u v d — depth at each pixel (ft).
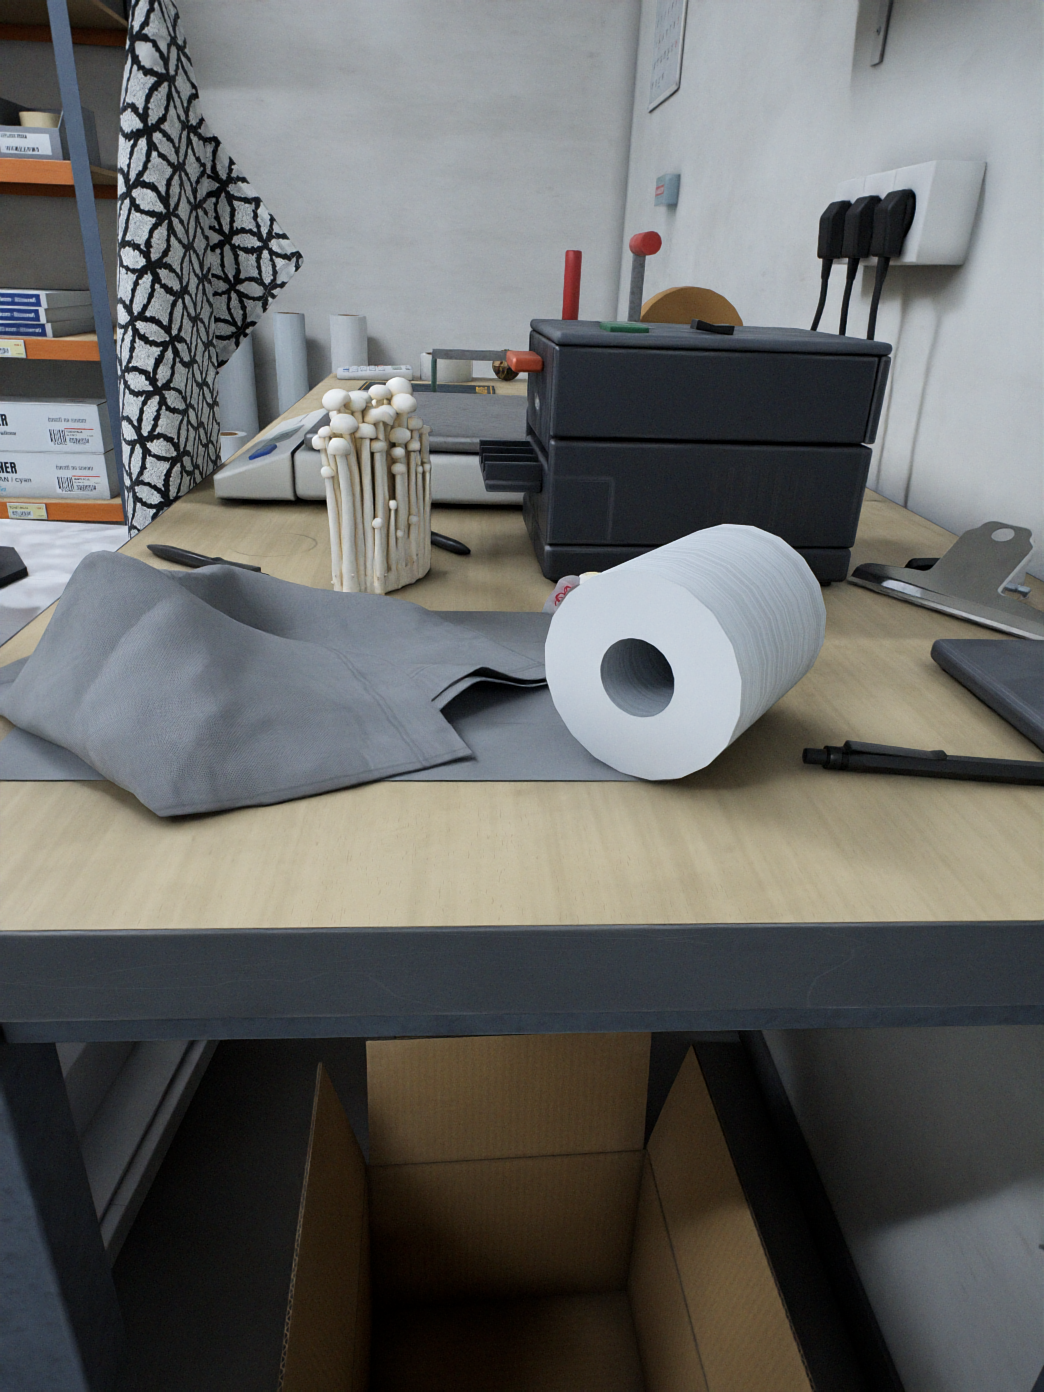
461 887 1.043
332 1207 2.577
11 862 1.055
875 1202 3.179
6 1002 0.982
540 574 2.136
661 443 1.941
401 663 1.510
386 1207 3.106
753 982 1.034
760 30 4.498
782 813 1.214
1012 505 2.430
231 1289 3.398
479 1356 3.206
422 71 7.588
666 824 1.179
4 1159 1.221
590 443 1.924
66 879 1.030
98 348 6.818
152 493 2.671
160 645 1.255
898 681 1.634
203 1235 3.582
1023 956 1.041
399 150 7.821
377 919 0.987
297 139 7.742
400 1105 2.959
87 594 1.300
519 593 2.005
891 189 2.808
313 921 0.980
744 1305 2.334
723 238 5.095
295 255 2.731
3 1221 1.273
